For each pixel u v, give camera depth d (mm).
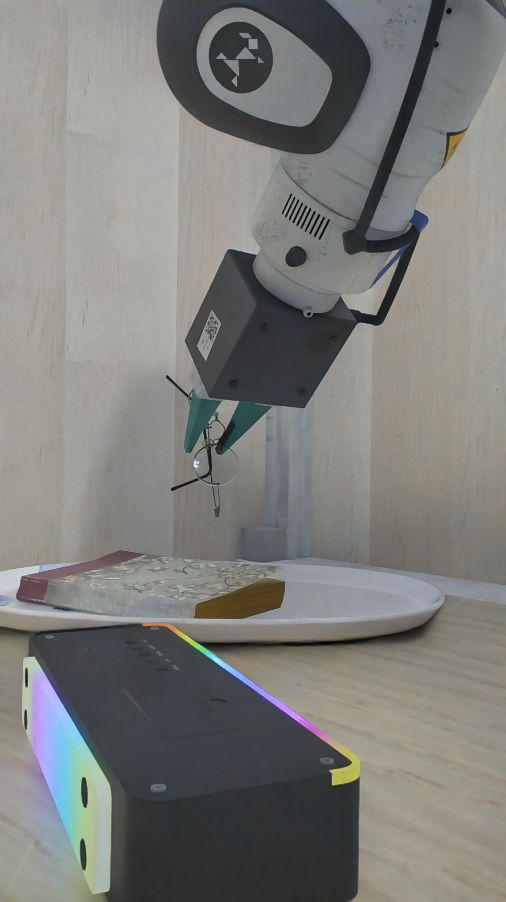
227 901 216
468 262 814
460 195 821
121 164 805
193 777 226
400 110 418
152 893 209
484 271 801
